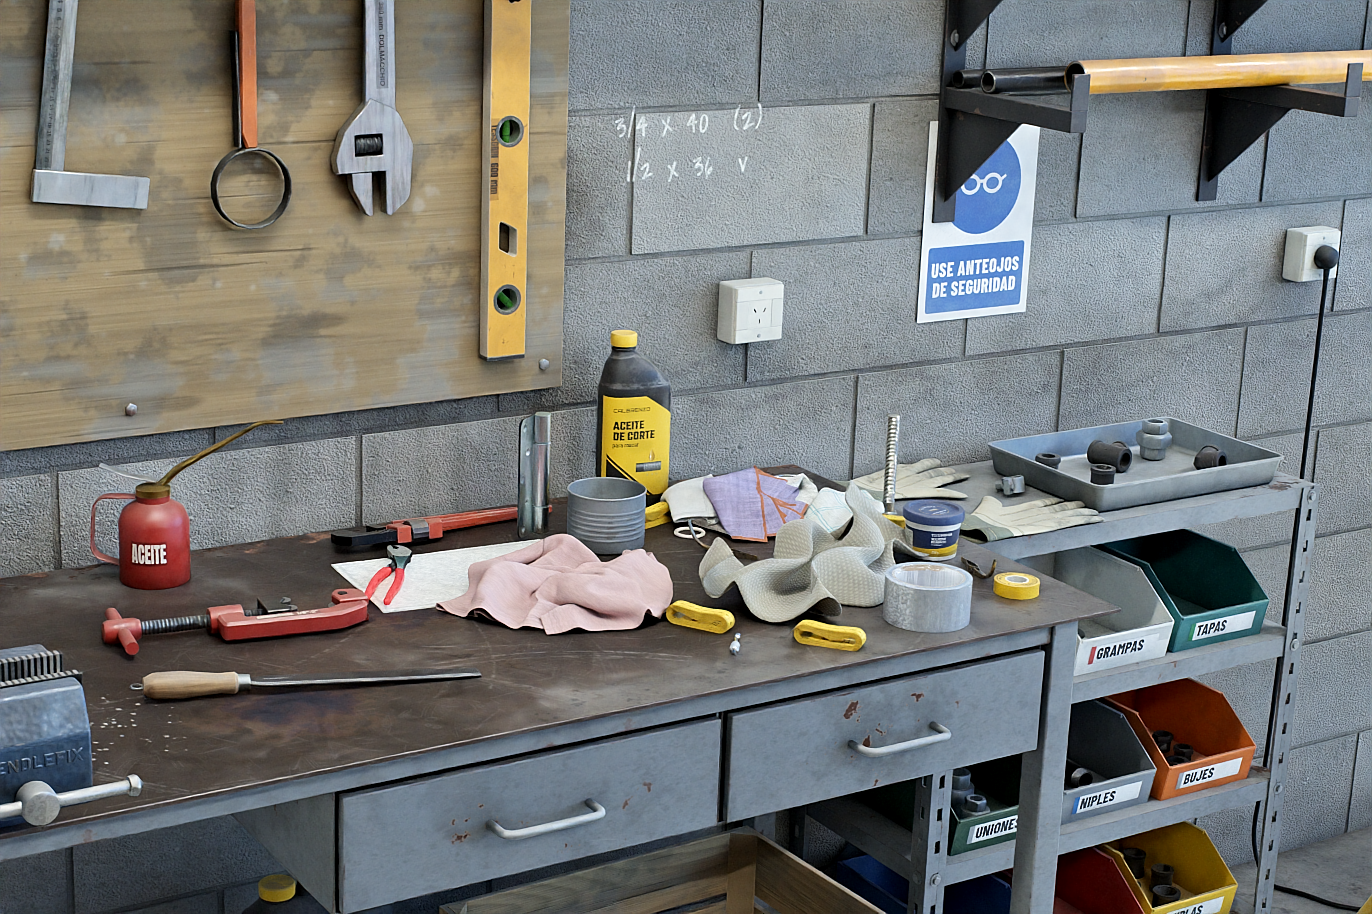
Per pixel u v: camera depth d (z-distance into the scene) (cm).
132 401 282.8
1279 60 354.1
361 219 293.1
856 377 345.4
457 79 295.4
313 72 284.7
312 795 234.6
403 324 300.0
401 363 301.3
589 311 317.1
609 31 307.8
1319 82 360.8
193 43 275.7
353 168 288.0
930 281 347.5
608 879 321.4
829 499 312.6
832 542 293.3
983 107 332.6
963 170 340.0
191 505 292.6
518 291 304.9
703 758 260.2
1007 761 351.8
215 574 285.0
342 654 260.5
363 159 288.5
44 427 277.7
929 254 346.1
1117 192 363.4
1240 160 376.1
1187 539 372.2
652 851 325.2
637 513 298.0
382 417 304.0
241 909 311.2
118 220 276.2
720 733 262.5
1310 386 390.5
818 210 333.3
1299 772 423.4
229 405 289.8
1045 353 364.0
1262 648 358.6
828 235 335.4
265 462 296.7
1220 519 346.1
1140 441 364.1
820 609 278.4
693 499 310.4
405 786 239.9
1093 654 340.8
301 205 288.3
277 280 289.1
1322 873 418.4
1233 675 406.8
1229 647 355.0
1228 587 365.7
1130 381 375.5
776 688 263.9
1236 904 378.5
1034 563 366.4
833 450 346.0
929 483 344.9
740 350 332.3
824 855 365.5
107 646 260.2
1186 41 363.7
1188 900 366.1
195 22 275.2
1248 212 380.3
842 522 307.5
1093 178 360.0
